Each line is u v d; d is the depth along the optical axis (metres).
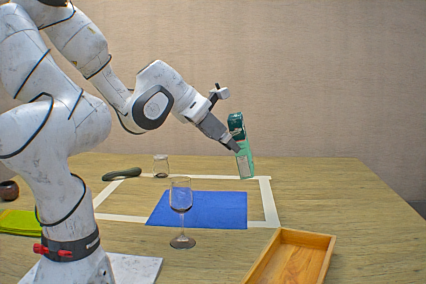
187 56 1.704
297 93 1.699
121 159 1.641
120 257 0.755
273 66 1.680
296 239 0.814
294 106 1.715
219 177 1.386
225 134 0.905
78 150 0.567
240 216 1.020
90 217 0.584
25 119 0.455
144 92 0.803
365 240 0.833
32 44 0.535
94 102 0.602
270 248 0.749
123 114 0.870
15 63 0.511
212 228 0.944
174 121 1.782
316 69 1.665
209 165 1.552
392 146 1.713
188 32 1.677
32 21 0.573
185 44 1.691
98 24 1.700
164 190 1.239
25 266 0.687
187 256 0.796
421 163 1.717
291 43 1.647
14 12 0.538
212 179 1.363
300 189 1.238
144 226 0.950
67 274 0.527
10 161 0.448
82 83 1.777
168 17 1.667
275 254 0.780
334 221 0.963
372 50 1.614
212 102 0.905
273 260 0.754
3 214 0.927
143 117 0.789
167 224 0.965
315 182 1.309
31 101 0.535
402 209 1.005
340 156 1.750
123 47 1.718
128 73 1.746
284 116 1.730
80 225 0.560
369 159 1.740
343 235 0.873
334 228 0.918
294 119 1.729
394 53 1.604
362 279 0.661
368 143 1.722
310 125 1.729
